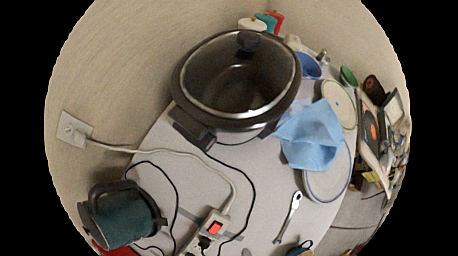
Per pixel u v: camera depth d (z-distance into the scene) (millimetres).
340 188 254
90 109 149
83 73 95
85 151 155
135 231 139
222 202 274
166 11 182
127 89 236
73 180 96
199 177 294
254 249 220
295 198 268
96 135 187
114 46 135
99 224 63
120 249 112
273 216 260
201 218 256
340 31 412
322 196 252
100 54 114
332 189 262
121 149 258
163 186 279
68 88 66
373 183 833
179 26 255
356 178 898
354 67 549
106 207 115
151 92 325
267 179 296
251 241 232
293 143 321
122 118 261
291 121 349
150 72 278
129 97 255
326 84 392
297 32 686
